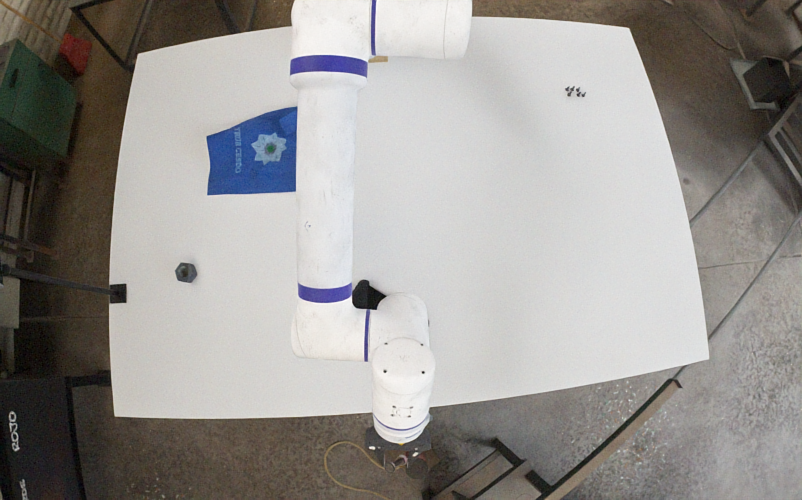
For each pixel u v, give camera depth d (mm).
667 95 2257
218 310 1129
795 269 2093
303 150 644
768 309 2035
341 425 1847
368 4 556
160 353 1097
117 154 2040
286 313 1136
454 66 1299
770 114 2306
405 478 1813
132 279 1132
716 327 2000
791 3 2634
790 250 2115
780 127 2123
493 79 1297
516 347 1145
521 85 1298
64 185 1990
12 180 1740
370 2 563
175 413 1069
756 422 1907
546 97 1294
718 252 2081
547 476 1834
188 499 1737
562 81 1310
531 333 1153
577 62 1330
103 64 2149
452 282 1170
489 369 1131
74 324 1861
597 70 1328
